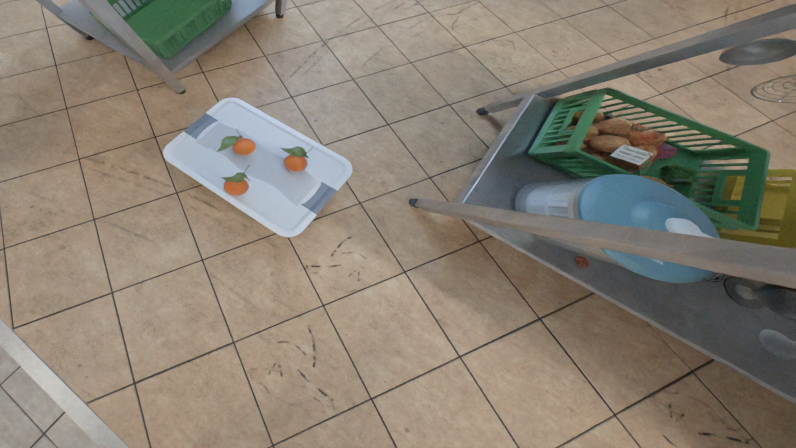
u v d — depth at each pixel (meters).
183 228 0.837
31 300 0.756
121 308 0.750
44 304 0.753
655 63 0.552
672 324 0.558
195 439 0.643
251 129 0.715
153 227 0.838
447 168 0.922
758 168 0.588
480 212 0.582
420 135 0.972
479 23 1.197
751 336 0.551
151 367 0.697
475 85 1.062
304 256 0.807
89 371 0.693
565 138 0.677
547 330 0.736
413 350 0.716
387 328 0.735
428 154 0.942
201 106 1.015
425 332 0.732
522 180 0.681
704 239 0.291
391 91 1.048
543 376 0.695
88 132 0.968
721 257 0.272
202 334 0.727
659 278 0.448
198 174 0.657
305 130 0.977
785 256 0.243
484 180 0.681
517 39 1.161
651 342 0.726
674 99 1.042
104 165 0.918
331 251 0.813
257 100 1.027
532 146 0.708
